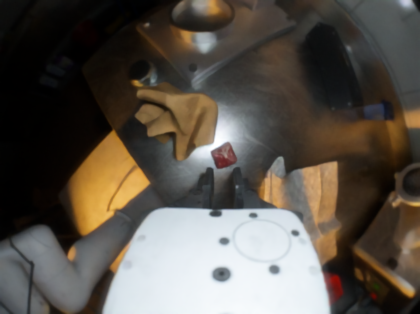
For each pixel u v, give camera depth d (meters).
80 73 1.140
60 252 0.147
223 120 0.249
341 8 0.143
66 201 0.397
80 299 0.120
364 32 0.142
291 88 0.241
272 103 0.244
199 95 0.197
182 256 0.057
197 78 0.226
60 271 0.122
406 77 0.097
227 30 0.199
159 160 0.256
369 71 0.202
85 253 0.201
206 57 0.221
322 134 0.244
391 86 0.155
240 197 0.122
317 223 0.245
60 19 0.407
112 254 0.262
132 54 0.245
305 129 0.245
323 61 0.209
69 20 0.472
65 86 0.954
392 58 0.112
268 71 0.240
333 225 0.228
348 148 0.243
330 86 0.216
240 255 0.056
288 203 0.226
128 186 0.382
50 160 1.214
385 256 0.118
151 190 0.381
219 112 0.248
